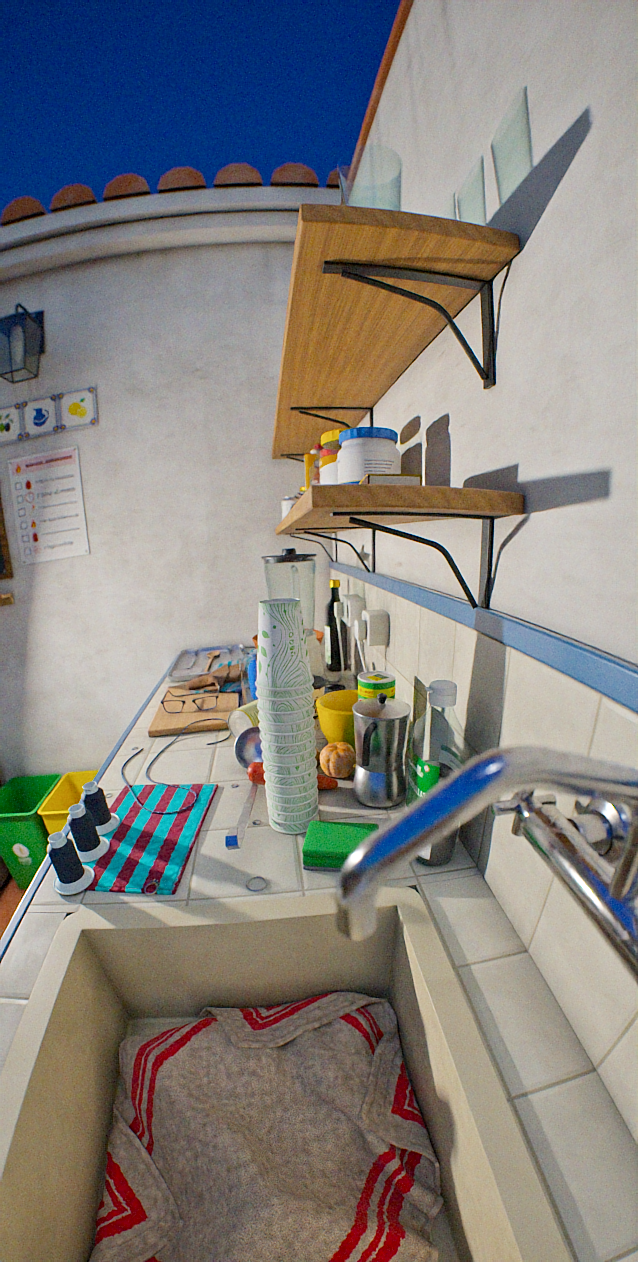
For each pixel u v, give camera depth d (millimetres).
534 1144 260
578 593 340
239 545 1596
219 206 934
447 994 399
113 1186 344
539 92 154
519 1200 220
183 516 1521
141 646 1709
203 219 964
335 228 268
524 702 432
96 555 1532
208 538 1569
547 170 200
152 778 828
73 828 584
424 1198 333
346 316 445
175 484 1466
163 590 1629
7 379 1081
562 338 275
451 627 600
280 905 523
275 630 541
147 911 511
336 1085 429
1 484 1347
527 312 305
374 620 913
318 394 767
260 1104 417
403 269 331
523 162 218
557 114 156
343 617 1221
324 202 953
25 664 1663
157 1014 567
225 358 1287
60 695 1743
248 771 753
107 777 835
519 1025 363
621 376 231
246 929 505
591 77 109
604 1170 228
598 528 300
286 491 1531
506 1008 382
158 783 802
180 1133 376
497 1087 306
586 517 311
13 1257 188
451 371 484
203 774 837
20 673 1675
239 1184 307
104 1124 409
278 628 540
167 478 1452
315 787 654
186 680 1389
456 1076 324
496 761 176
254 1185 303
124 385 1276
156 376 1281
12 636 1605
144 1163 378
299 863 602
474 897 526
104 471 1403
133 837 652
